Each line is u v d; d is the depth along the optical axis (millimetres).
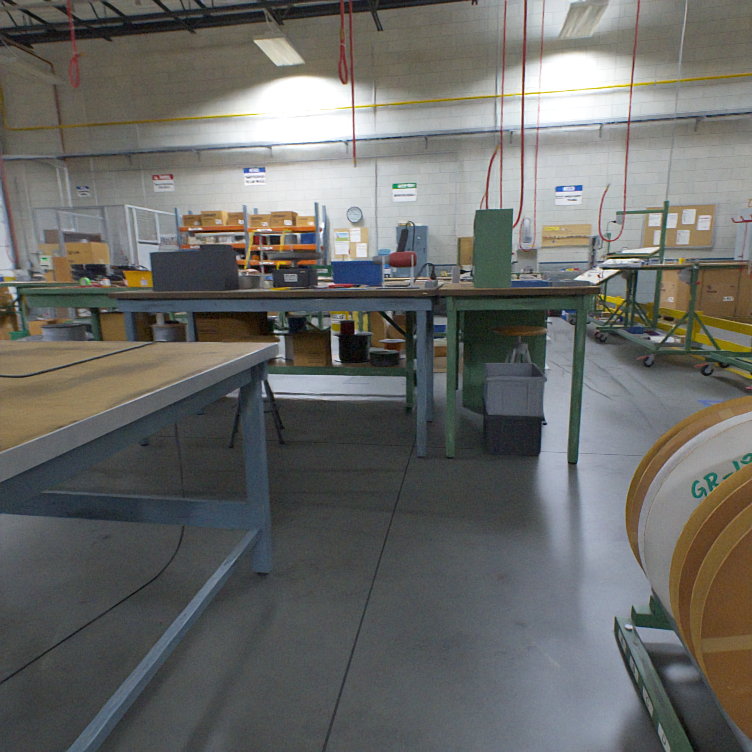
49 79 10698
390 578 1651
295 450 2838
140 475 2532
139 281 3770
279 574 1685
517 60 9640
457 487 2321
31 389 1006
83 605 1553
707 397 3797
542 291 2378
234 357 1336
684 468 1109
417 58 9920
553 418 3343
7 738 1120
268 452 2815
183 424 3365
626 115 9519
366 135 10099
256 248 10547
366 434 3089
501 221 2361
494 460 2637
